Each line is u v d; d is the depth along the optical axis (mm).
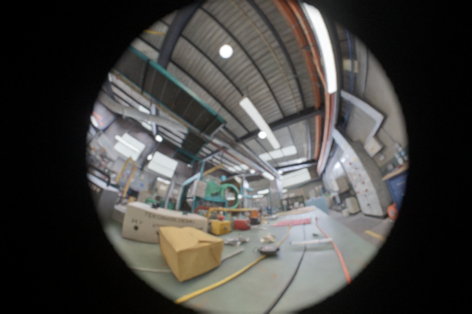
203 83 2361
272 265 94
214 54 1490
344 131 1657
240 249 165
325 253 75
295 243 158
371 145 679
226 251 160
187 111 1450
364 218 649
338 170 2603
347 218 1199
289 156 6334
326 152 3201
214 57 1576
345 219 1219
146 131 4625
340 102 1170
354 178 1231
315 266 55
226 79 2273
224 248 178
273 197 1601
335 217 1760
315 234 174
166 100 1127
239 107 3307
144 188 3461
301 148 5268
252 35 1018
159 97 1021
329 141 2550
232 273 75
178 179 6325
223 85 2472
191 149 2165
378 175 548
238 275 71
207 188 2637
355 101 728
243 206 3315
